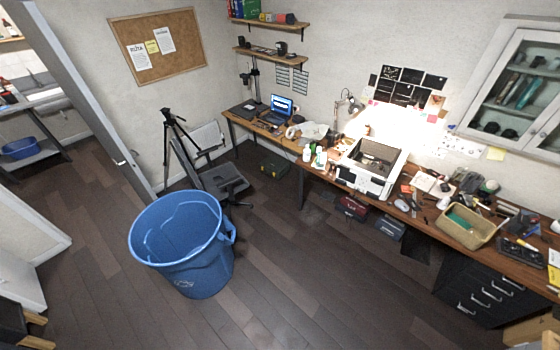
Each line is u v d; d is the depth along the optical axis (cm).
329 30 188.1
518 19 108.4
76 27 167.1
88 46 176.5
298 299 189.1
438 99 162.7
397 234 219.6
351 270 205.7
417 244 222.8
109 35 183.0
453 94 155.4
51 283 203.6
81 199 277.2
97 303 190.5
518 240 140.9
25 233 198.5
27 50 291.5
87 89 129.1
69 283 203.2
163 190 285.0
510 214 156.9
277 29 221.0
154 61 214.4
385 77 178.4
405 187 177.9
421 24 146.7
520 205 164.4
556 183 144.6
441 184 173.3
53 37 110.7
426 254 215.0
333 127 225.3
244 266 210.8
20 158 301.1
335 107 218.1
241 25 249.0
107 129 145.2
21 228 194.8
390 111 190.6
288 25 189.1
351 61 189.8
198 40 236.8
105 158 336.0
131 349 167.0
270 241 229.1
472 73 129.7
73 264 216.2
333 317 178.9
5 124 305.5
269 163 297.2
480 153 163.4
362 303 185.7
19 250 200.7
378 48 171.0
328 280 199.7
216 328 175.4
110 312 185.3
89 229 244.9
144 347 167.7
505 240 139.6
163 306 187.6
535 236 144.9
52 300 193.1
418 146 190.8
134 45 197.2
